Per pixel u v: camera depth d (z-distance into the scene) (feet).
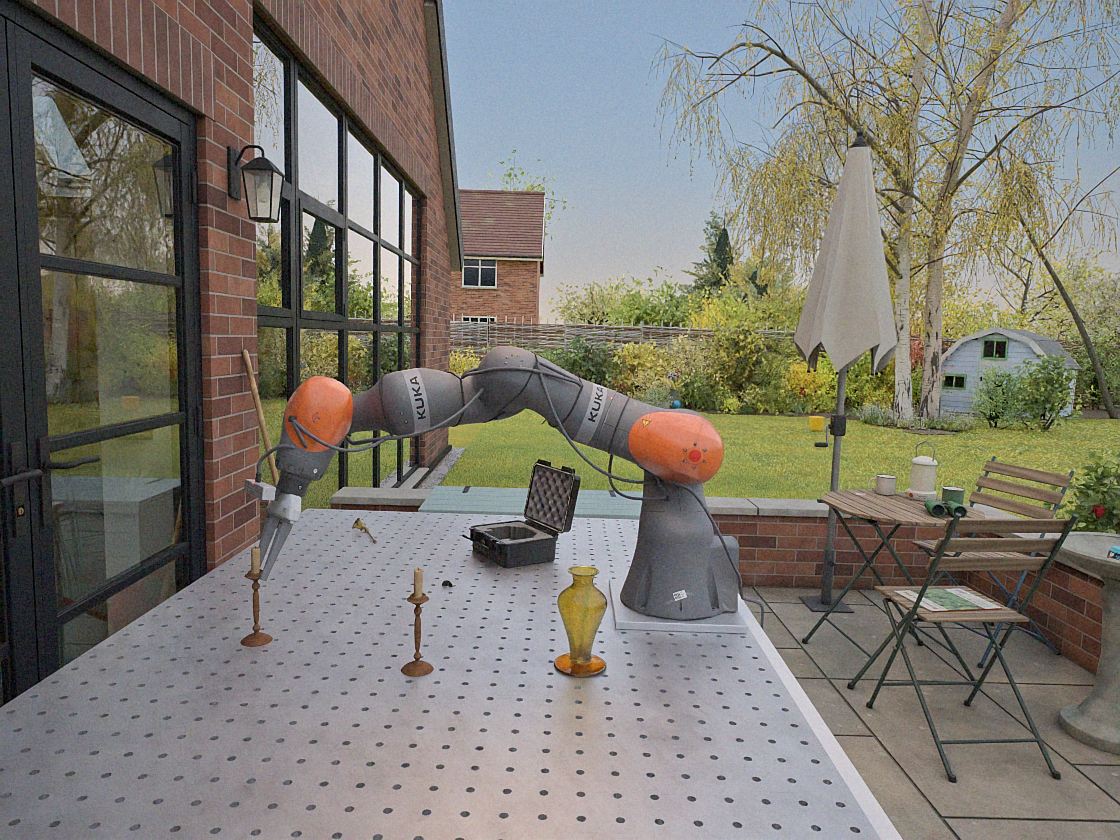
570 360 52.654
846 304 11.971
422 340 24.503
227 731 3.718
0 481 5.218
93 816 3.045
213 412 8.728
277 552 4.738
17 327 5.609
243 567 6.287
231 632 4.933
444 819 3.092
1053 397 45.152
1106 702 8.689
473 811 3.150
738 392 52.834
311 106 14.893
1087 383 59.990
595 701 4.139
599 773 3.453
